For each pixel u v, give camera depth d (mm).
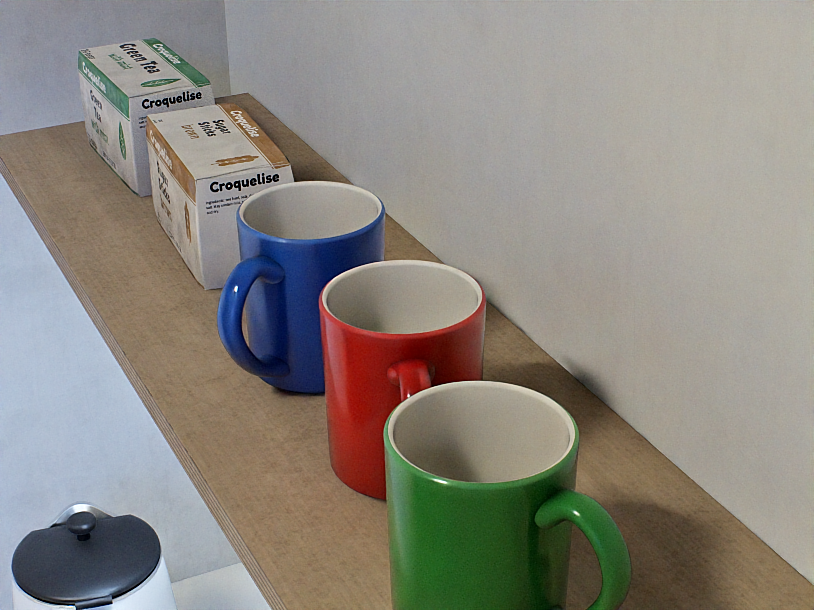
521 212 841
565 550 606
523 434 635
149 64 1068
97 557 1157
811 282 618
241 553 700
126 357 845
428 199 954
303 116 1131
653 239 722
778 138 617
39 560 1156
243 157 909
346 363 686
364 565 674
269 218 822
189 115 974
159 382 819
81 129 1161
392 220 1005
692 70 662
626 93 715
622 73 715
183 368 832
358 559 678
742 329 670
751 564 672
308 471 741
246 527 700
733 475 703
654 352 744
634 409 774
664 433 752
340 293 723
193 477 757
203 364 836
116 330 872
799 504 659
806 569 665
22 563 1156
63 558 1156
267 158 907
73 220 1010
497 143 849
